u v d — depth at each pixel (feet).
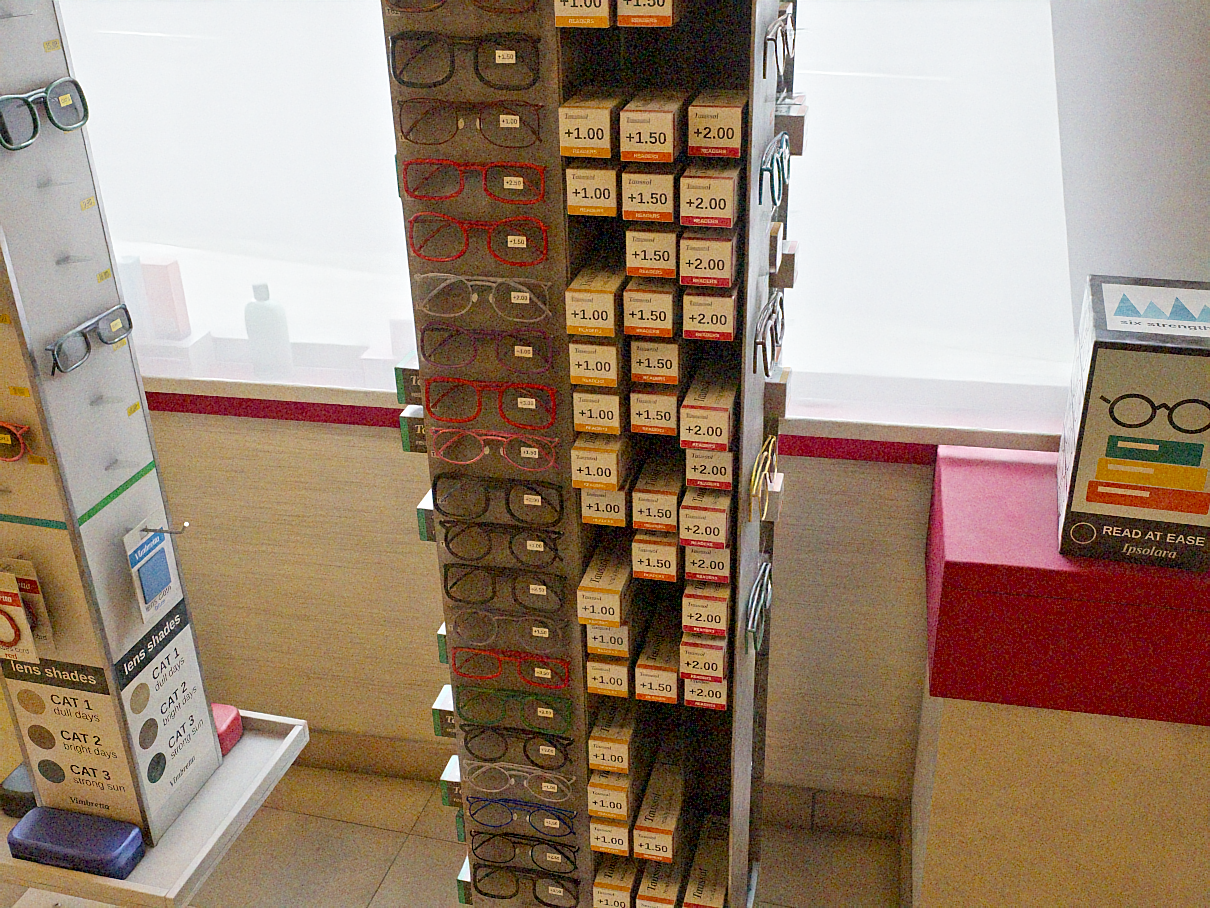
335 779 7.702
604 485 4.014
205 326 6.306
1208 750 5.230
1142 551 4.906
